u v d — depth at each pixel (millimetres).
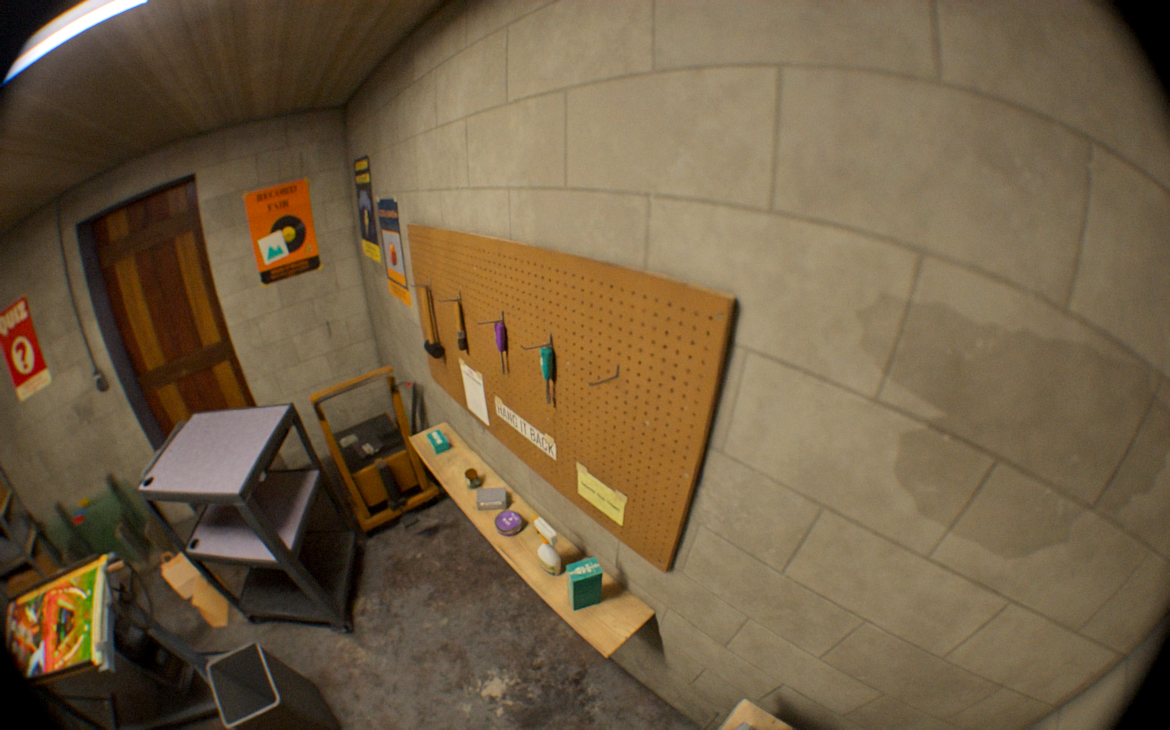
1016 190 197
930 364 340
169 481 831
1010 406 263
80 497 896
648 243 605
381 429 2397
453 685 1244
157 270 1397
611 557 1053
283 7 485
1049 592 194
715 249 521
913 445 378
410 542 1942
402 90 1092
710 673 891
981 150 213
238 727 522
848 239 377
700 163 485
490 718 1125
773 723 532
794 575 582
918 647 389
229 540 1059
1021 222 205
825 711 582
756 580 657
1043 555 216
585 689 1275
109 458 1135
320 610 1291
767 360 518
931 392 346
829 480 490
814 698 603
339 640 1324
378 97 1287
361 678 1178
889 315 367
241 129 1348
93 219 847
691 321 571
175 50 370
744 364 550
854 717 513
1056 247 176
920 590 388
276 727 655
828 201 379
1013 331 246
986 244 248
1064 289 179
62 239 613
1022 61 117
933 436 354
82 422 940
